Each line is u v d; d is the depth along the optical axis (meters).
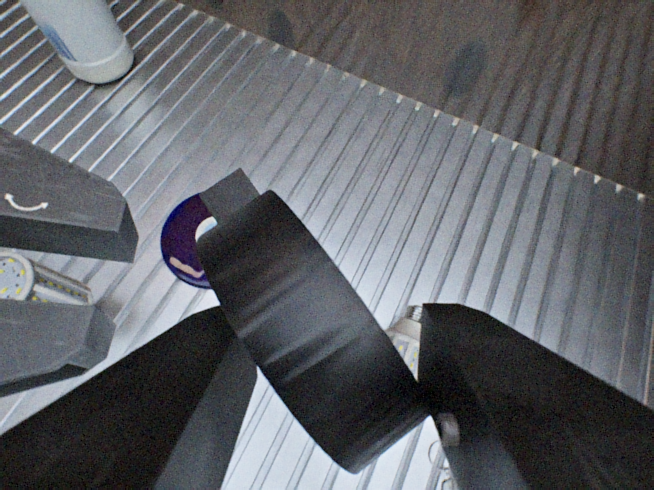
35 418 0.056
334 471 0.375
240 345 0.083
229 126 0.527
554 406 0.055
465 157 0.541
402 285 0.447
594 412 0.054
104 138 0.505
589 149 0.501
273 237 0.076
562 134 0.501
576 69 0.422
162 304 0.429
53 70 0.548
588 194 0.517
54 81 0.540
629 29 0.367
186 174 0.491
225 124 0.528
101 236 0.093
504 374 0.063
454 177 0.529
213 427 0.064
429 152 0.530
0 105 0.517
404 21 0.468
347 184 0.500
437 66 0.501
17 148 0.090
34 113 0.515
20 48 0.562
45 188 0.088
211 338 0.078
